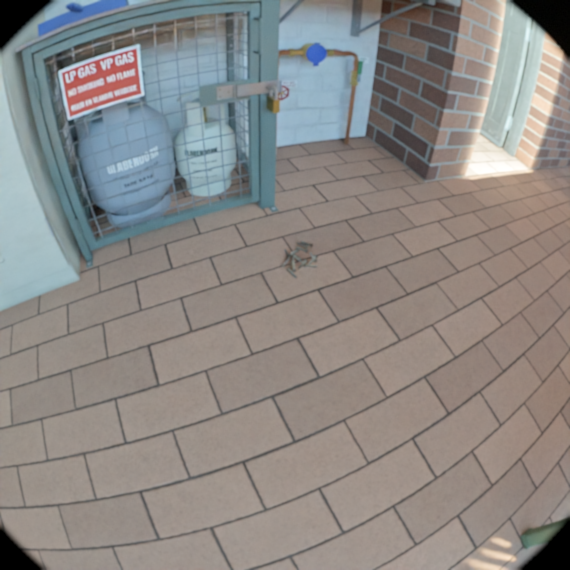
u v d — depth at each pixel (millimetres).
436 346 775
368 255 973
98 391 668
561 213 1281
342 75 1241
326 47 1109
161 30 823
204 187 1119
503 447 586
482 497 514
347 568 445
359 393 698
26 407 609
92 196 922
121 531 465
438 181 1297
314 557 464
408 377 722
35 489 478
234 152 1086
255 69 731
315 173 1262
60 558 379
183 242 989
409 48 1011
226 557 459
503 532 442
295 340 783
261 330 799
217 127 994
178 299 850
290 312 835
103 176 837
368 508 530
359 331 803
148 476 557
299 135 1411
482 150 1630
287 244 991
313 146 1423
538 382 689
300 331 800
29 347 721
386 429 642
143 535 469
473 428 628
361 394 696
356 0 931
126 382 691
